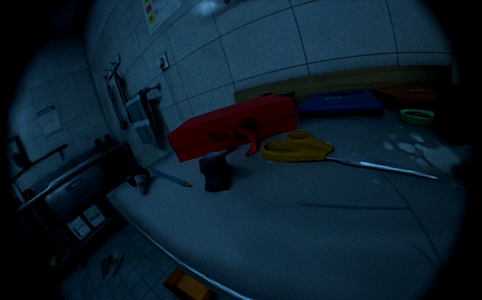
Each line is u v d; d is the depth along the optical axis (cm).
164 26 62.7
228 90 64.7
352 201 10.0
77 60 122.4
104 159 166.0
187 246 10.6
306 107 30.2
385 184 9.9
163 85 82.5
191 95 75.8
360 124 21.5
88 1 80.4
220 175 16.3
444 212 5.1
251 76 57.0
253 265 8.2
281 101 25.0
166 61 71.9
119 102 123.5
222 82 64.1
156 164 31.5
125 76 99.6
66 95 118.4
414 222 6.1
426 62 24.8
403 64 29.7
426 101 17.6
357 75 37.8
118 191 23.8
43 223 67.2
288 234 9.6
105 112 159.2
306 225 9.8
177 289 75.9
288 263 7.7
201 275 8.2
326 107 27.5
